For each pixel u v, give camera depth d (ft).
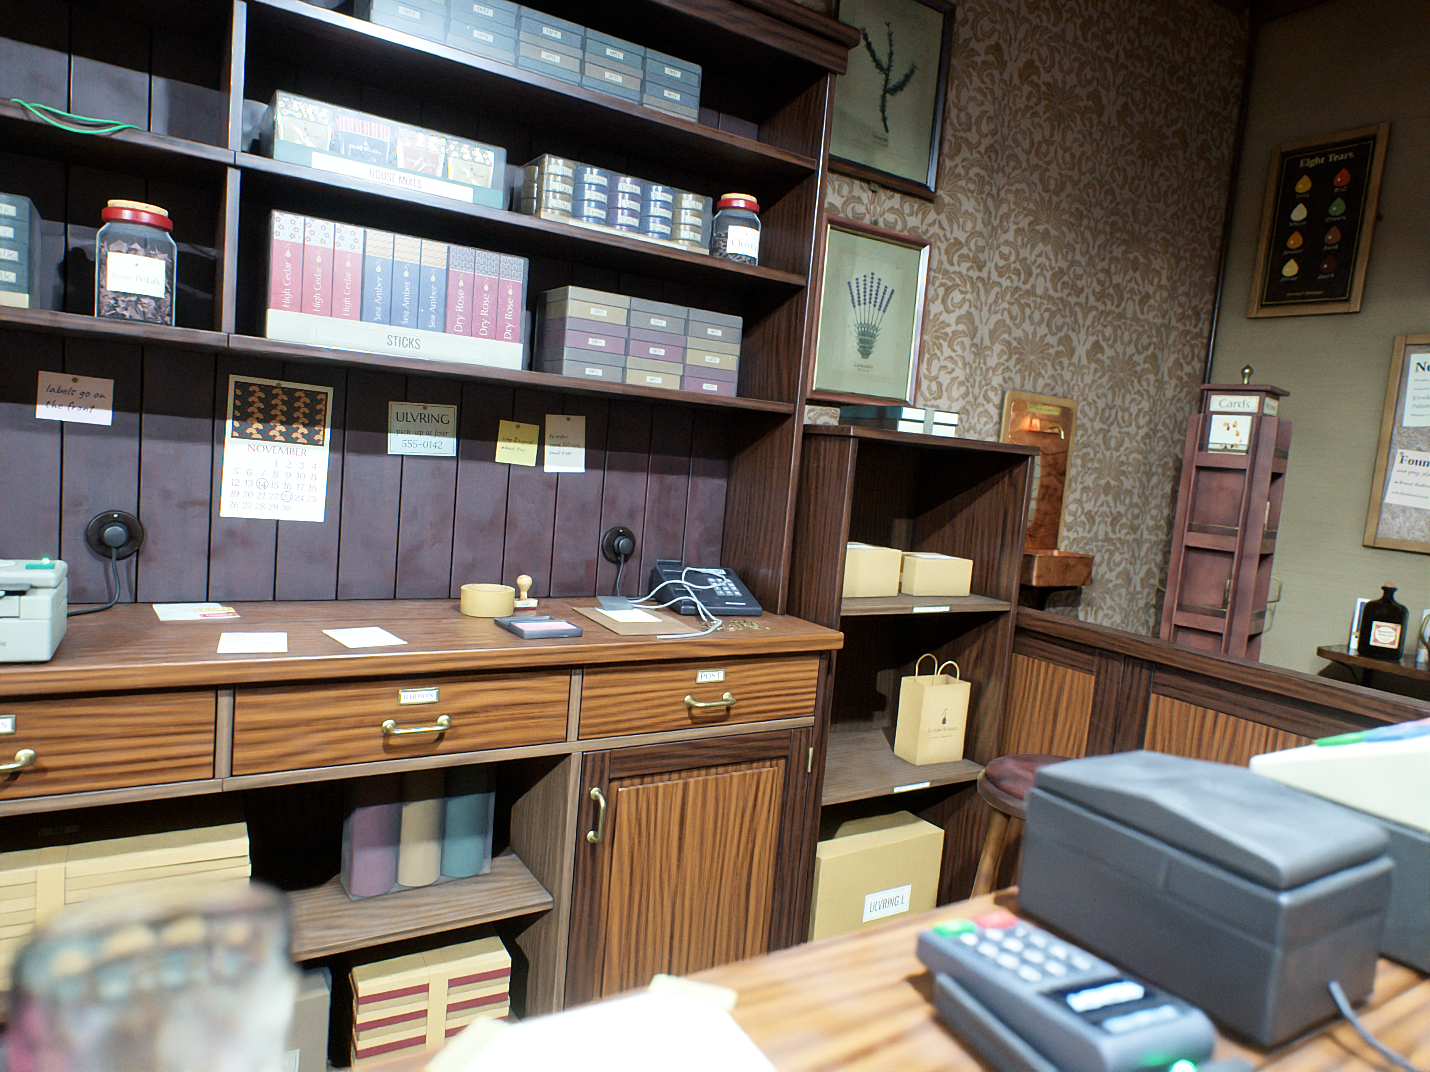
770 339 6.795
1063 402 9.263
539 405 6.334
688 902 5.901
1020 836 7.489
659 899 5.778
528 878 5.707
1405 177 9.027
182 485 5.263
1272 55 10.114
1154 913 1.993
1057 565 8.762
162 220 4.605
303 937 4.851
